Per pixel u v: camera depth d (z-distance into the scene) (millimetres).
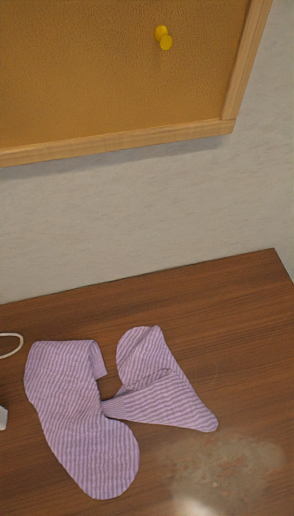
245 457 385
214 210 404
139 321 476
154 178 319
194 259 528
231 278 520
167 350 446
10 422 400
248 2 183
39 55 181
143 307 489
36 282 459
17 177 273
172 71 210
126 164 292
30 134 225
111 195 326
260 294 505
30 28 168
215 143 296
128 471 371
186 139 261
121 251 440
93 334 464
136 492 364
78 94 208
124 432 392
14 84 192
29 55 180
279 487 369
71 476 369
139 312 484
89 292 501
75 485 366
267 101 267
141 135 245
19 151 231
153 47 193
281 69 243
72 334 463
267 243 545
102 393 420
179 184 338
